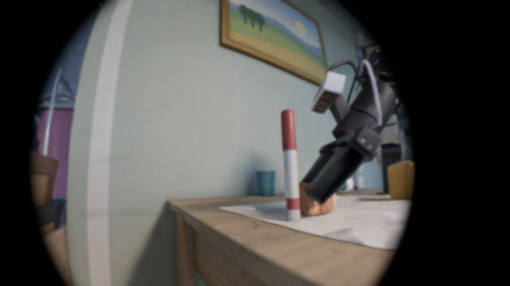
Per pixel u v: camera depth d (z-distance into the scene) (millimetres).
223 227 191
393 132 418
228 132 696
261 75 812
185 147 612
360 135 166
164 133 585
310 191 206
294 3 1054
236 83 741
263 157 761
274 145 798
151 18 602
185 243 478
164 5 631
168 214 562
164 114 591
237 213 280
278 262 100
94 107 496
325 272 82
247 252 128
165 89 602
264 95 805
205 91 671
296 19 993
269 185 631
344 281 71
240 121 728
